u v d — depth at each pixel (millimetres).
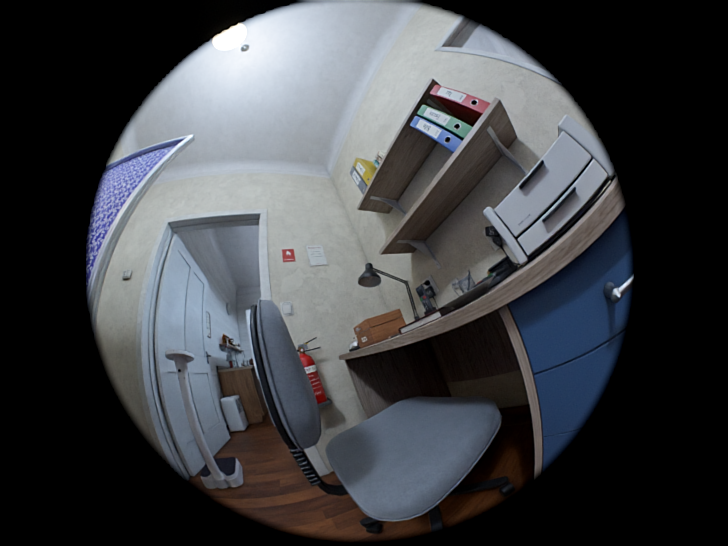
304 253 1307
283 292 1064
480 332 664
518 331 161
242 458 541
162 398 350
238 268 3332
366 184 1007
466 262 742
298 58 728
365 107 1262
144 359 353
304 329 990
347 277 1348
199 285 1461
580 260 82
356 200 1613
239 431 1071
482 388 619
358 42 678
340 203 1884
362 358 765
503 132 354
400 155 787
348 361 731
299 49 627
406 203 1056
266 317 232
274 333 219
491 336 610
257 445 805
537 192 192
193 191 1113
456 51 321
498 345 572
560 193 147
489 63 242
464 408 288
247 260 3249
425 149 779
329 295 1197
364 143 1374
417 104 520
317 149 1886
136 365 281
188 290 1160
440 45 361
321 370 887
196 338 1138
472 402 295
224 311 2673
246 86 790
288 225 1396
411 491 102
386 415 447
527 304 152
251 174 1590
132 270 499
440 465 142
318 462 516
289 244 1293
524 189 217
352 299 1255
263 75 765
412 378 790
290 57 687
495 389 550
